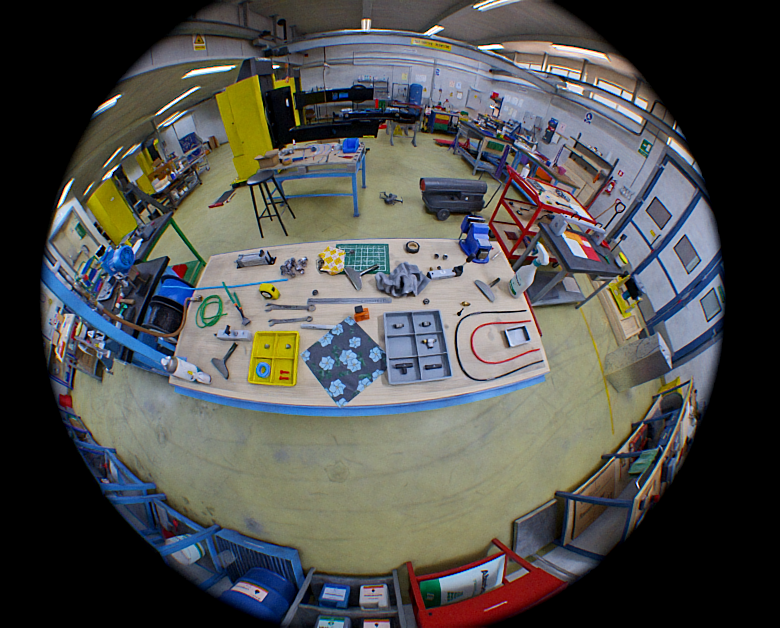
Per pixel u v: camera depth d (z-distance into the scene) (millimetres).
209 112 4221
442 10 1259
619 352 1250
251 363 578
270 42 1552
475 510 870
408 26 2552
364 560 644
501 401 1330
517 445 1126
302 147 2132
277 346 640
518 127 4177
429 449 1163
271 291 696
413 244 903
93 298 171
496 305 763
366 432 1224
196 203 2849
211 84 2121
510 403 1316
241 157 2540
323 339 666
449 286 801
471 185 2169
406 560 646
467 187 2175
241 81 1375
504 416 1265
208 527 533
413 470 1082
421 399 577
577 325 1692
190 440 970
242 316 658
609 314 1717
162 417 991
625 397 1147
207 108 4014
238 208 2576
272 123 2229
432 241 935
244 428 1139
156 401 1052
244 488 872
